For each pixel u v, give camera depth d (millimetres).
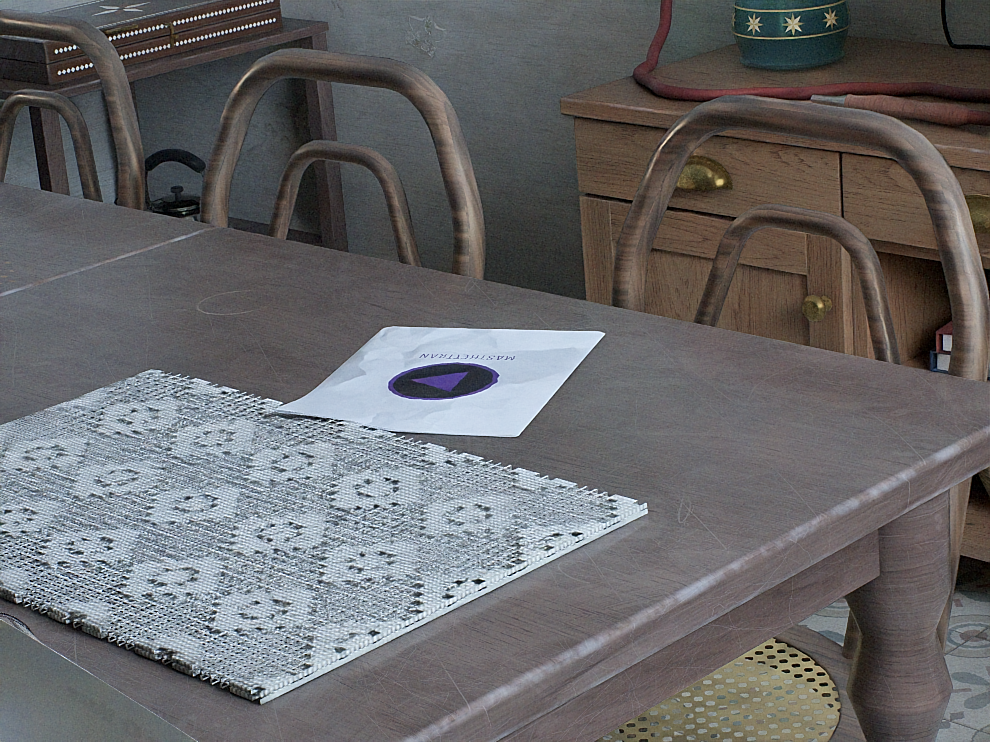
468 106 4005
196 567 1363
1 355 1794
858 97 2898
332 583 1328
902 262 2964
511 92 3922
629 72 3724
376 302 1845
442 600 1285
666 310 3149
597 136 3135
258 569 1353
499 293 1842
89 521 1456
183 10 3979
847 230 1820
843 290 2918
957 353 1742
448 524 1393
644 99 3092
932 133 2793
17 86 3832
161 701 1212
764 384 1593
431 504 1424
